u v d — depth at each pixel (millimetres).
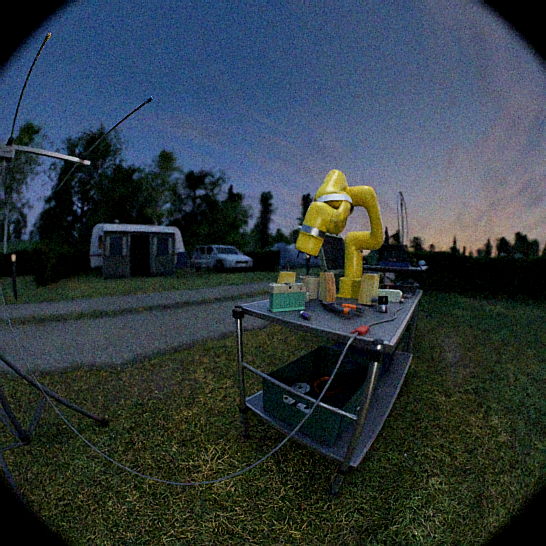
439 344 1461
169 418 740
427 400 793
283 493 416
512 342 1025
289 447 646
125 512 192
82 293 3374
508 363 789
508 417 372
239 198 48876
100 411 621
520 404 383
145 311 2543
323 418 480
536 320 1230
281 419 601
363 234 797
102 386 828
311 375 874
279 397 602
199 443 628
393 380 790
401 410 771
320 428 487
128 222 18983
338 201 601
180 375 1156
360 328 418
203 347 1633
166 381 1058
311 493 409
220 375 1217
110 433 522
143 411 744
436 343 1497
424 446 499
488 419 453
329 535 226
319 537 224
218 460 543
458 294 3592
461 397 711
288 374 750
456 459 351
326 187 620
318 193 622
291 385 742
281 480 475
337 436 476
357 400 551
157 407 804
